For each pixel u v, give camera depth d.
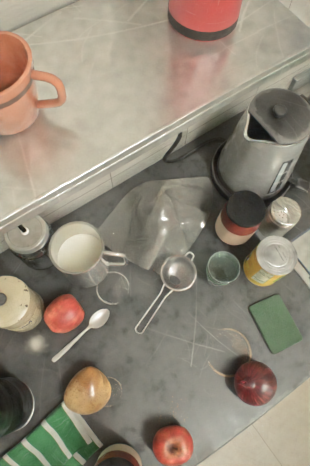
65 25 0.409
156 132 0.353
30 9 0.401
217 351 0.746
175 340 0.751
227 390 0.722
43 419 0.697
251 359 0.742
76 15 0.415
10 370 0.726
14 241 0.670
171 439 0.631
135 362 0.736
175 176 0.875
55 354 0.738
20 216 0.333
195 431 0.696
